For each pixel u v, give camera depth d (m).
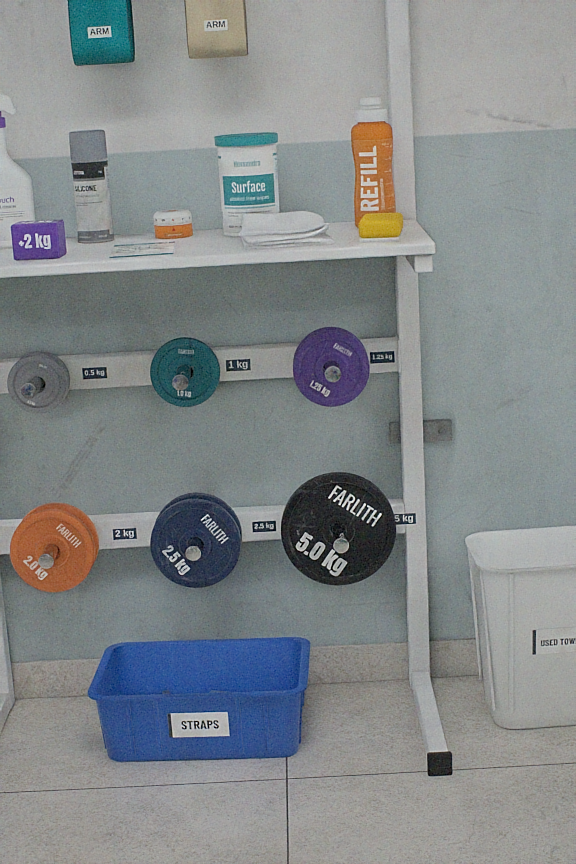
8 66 2.624
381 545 2.756
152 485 2.831
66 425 2.798
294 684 2.817
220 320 2.747
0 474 2.823
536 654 2.633
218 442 2.809
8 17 2.602
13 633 2.909
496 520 2.853
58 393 2.645
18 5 2.597
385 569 2.878
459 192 2.688
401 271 2.665
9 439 2.805
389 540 2.747
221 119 2.651
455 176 2.680
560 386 2.784
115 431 2.802
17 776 2.615
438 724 2.641
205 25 2.465
